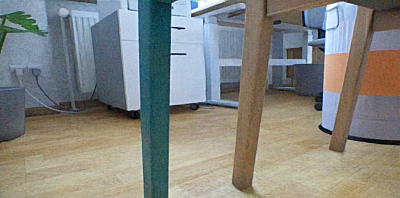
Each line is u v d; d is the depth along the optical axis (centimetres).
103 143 74.5
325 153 60.9
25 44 119.3
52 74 128.0
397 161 54.2
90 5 146.2
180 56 115.3
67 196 42.7
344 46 70.1
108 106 135.6
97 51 127.7
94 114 125.9
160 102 29.8
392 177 46.5
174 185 46.2
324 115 82.0
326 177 47.6
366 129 68.5
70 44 142.6
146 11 26.6
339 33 71.2
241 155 42.5
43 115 126.4
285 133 80.6
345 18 68.7
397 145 65.0
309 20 125.0
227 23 175.3
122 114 124.0
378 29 50.7
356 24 53.7
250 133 40.4
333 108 76.3
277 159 58.0
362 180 45.8
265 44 36.4
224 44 199.0
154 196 33.5
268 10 33.9
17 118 81.7
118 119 111.4
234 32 202.7
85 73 139.6
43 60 124.8
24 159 61.8
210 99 146.5
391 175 47.4
